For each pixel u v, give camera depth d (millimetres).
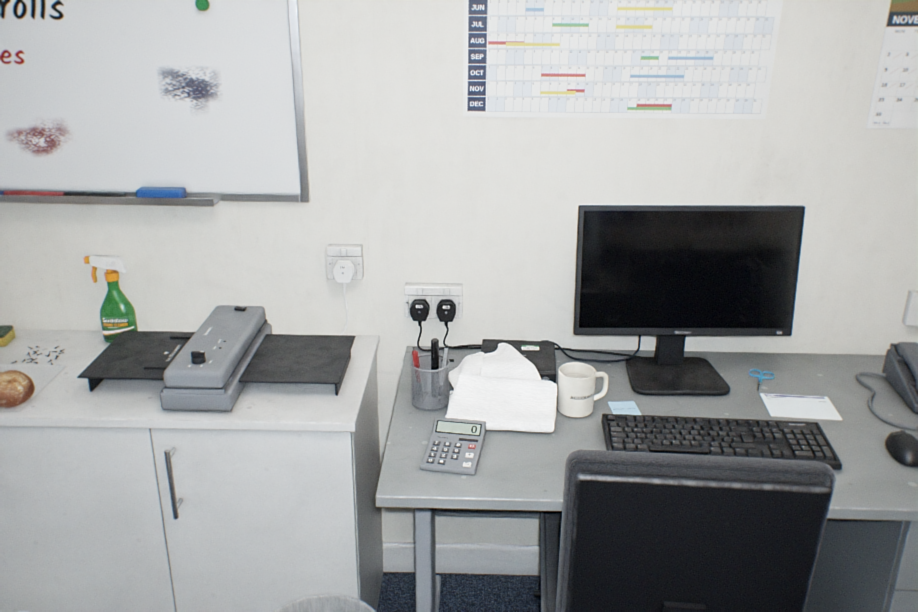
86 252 2113
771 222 1853
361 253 2064
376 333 2175
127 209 2069
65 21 1899
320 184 2032
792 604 1427
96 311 2173
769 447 1671
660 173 2000
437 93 1945
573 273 2099
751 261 1874
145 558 1902
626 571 1425
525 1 1864
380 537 2347
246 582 1920
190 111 1965
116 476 1823
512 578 2414
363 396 1871
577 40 1891
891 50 1883
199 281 2134
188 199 1993
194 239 2093
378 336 2155
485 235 2068
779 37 1880
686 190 2013
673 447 1663
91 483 1831
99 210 2072
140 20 1893
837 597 1853
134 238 2096
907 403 1867
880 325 2128
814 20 1865
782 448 1676
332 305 2149
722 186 2007
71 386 1890
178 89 1946
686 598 1441
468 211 2047
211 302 2155
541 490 1559
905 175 1987
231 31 1896
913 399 1846
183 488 1830
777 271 1880
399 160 2005
